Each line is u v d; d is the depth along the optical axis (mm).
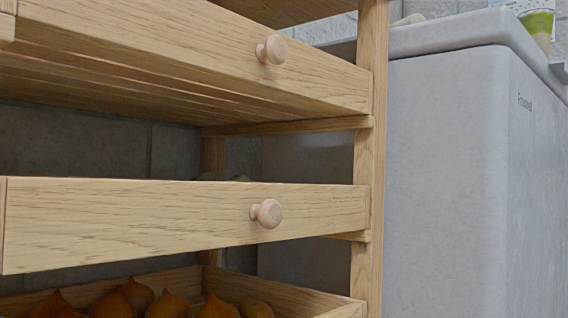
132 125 865
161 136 916
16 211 313
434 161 726
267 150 968
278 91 547
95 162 807
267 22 878
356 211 674
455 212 700
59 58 429
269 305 814
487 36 685
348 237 714
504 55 680
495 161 671
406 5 1790
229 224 471
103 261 362
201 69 449
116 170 839
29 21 323
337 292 834
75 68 469
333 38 1412
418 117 748
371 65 721
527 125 787
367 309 703
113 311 647
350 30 1491
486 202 672
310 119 785
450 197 707
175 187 417
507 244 679
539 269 875
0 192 305
